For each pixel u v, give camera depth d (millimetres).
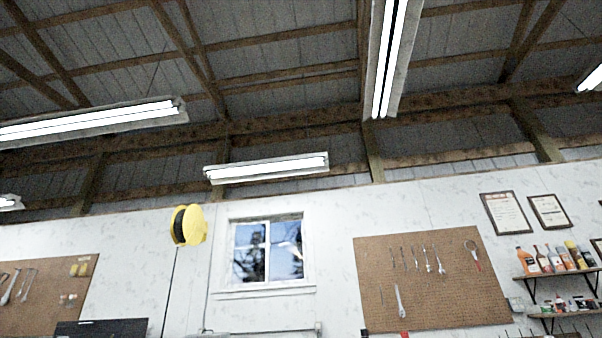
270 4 2889
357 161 3167
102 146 3683
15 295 2694
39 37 2954
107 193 3377
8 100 3570
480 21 3031
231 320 2338
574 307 1947
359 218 2661
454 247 2378
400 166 3011
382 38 1758
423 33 3112
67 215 3335
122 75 3379
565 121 3061
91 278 2699
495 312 2087
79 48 3148
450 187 2697
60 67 3176
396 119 3358
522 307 2056
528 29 3094
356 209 2713
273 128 3434
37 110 3688
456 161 2979
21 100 3591
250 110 3772
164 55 3184
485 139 3084
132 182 3479
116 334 2045
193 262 2655
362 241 2517
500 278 2224
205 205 2974
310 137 3417
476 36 3142
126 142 3657
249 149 3477
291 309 2321
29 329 2495
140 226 2948
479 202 2578
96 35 3043
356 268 2408
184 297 2491
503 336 2020
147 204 3253
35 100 3591
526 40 2884
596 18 3012
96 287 2652
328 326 2217
